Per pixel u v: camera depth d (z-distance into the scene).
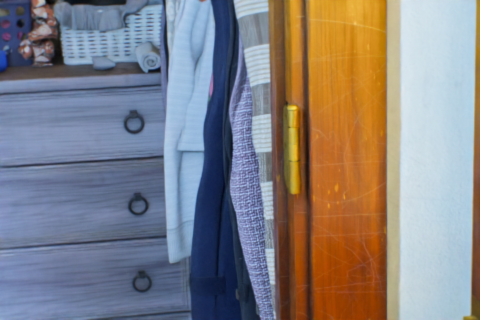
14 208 2.739
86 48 2.824
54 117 2.706
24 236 2.758
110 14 2.790
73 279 2.801
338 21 1.254
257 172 1.594
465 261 1.359
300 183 1.292
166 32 2.502
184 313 2.865
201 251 1.765
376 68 1.273
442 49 1.296
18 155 2.712
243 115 1.574
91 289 2.814
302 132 1.291
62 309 2.814
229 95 1.673
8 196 2.730
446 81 1.305
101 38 2.820
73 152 2.732
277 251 1.365
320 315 1.328
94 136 2.732
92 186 2.758
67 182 2.746
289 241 1.350
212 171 1.742
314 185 1.292
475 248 1.177
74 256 2.789
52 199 2.749
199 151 2.336
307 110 1.283
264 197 1.541
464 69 1.306
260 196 1.600
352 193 1.301
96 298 2.821
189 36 2.255
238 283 1.736
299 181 1.290
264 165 1.533
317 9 1.248
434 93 1.306
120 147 2.748
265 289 1.633
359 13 1.256
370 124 1.286
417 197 1.331
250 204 1.601
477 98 1.143
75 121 2.716
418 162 1.322
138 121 2.741
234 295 1.785
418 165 1.322
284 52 1.306
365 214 1.309
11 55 2.818
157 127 2.751
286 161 1.316
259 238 1.614
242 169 1.592
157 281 2.837
